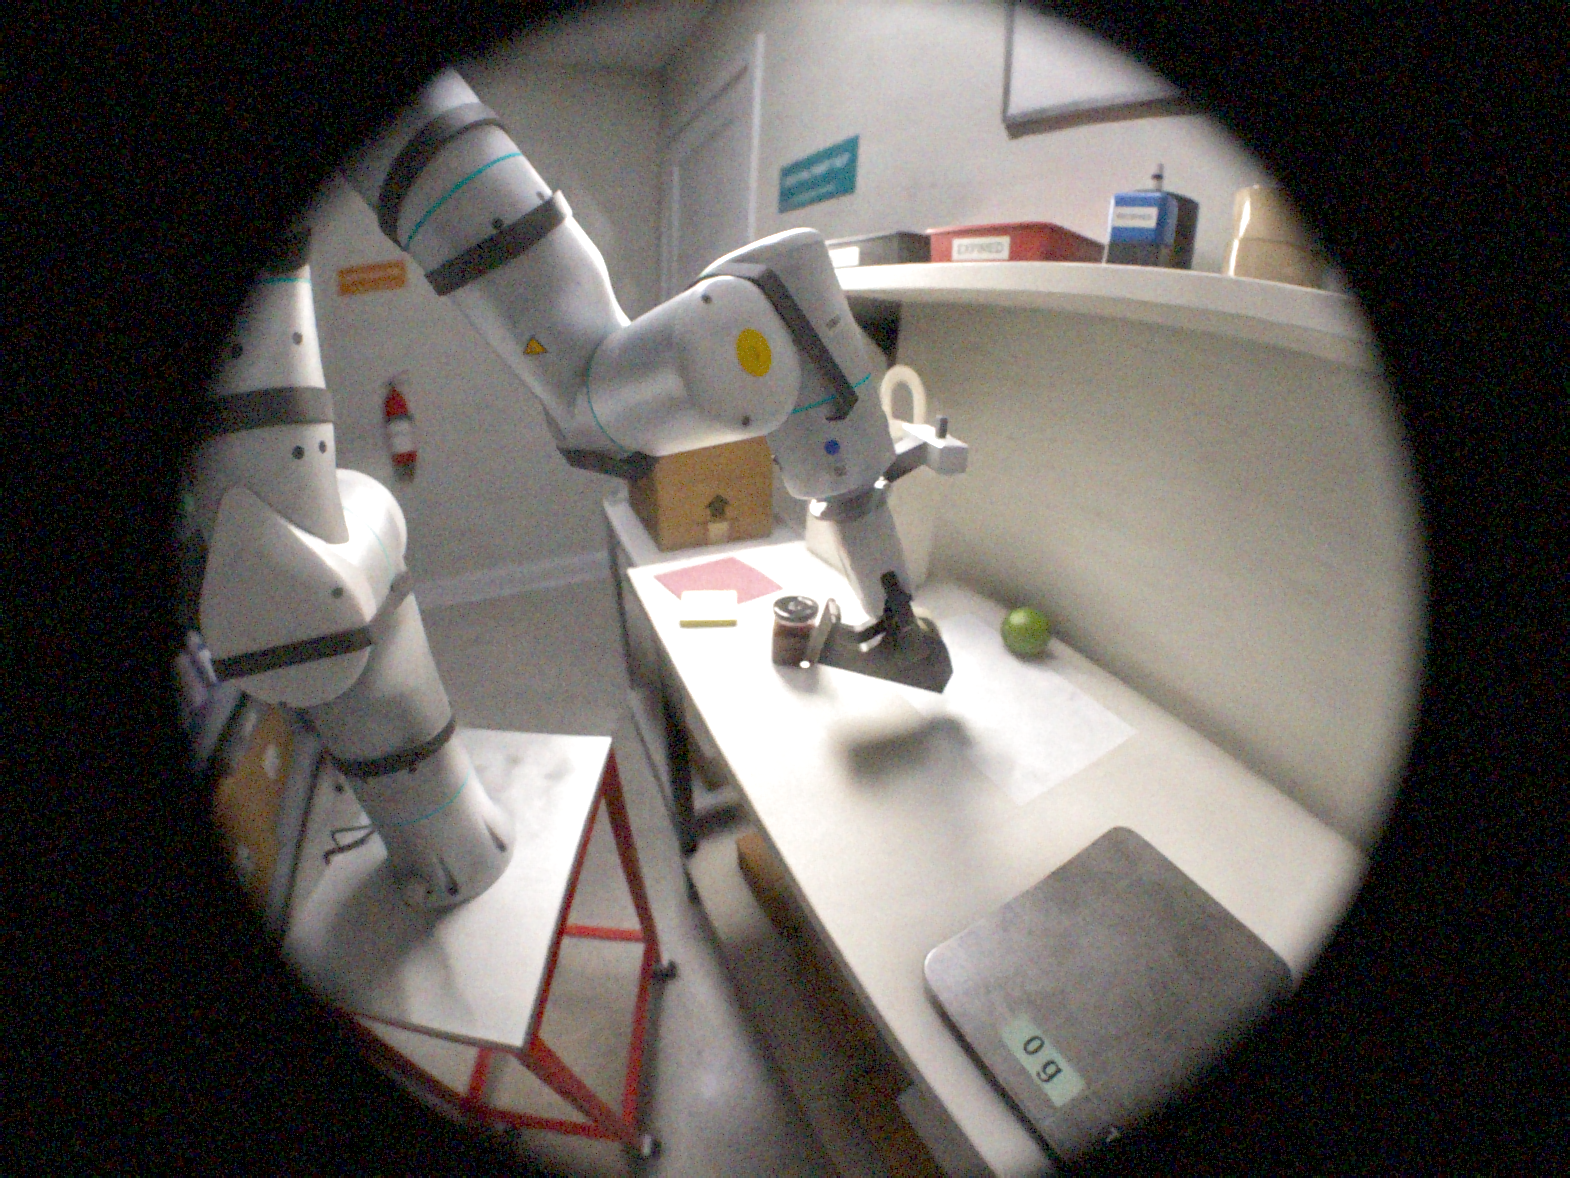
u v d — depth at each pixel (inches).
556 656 83.58
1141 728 21.75
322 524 10.61
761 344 12.22
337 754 14.69
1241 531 19.38
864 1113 24.91
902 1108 23.57
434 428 81.82
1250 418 18.00
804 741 20.71
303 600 10.06
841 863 15.84
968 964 12.07
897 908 14.46
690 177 68.07
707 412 11.64
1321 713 16.94
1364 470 14.23
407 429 76.54
